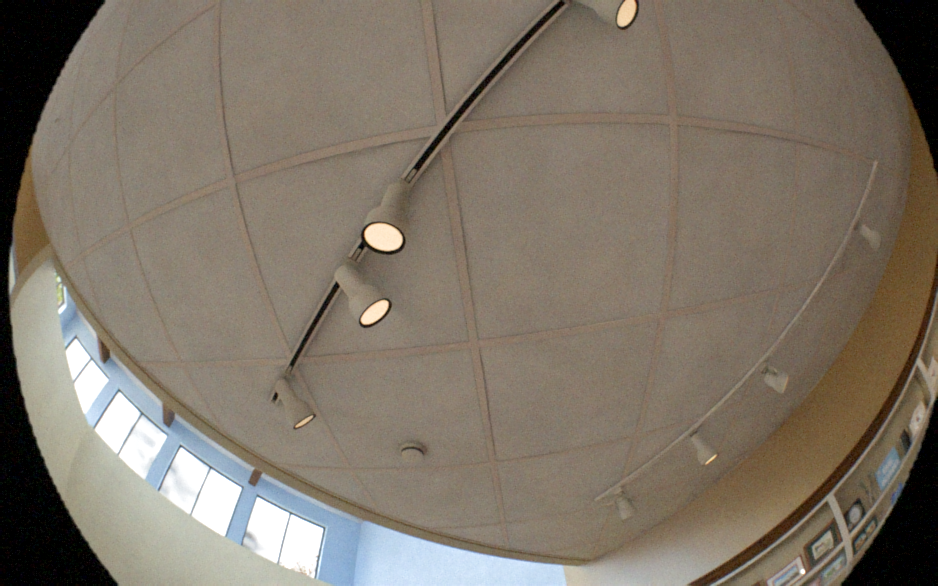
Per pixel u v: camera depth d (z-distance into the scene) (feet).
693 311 3.516
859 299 3.812
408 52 2.351
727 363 3.953
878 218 3.063
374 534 18.588
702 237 3.147
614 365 3.770
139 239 2.768
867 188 2.797
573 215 3.012
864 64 1.704
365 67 2.376
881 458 1.933
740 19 2.075
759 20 2.027
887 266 3.523
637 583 5.281
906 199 2.793
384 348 3.510
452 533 5.414
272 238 2.943
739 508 4.693
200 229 2.826
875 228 3.153
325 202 2.844
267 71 2.272
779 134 2.621
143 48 1.735
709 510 5.288
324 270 3.114
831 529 2.143
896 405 1.964
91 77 1.484
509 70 2.461
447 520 5.152
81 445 3.870
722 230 3.121
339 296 3.236
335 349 3.496
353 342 3.465
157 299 3.122
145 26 1.570
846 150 2.594
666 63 2.396
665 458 4.777
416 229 3.002
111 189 2.419
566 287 3.311
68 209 2.297
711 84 2.462
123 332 3.310
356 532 20.104
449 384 3.748
